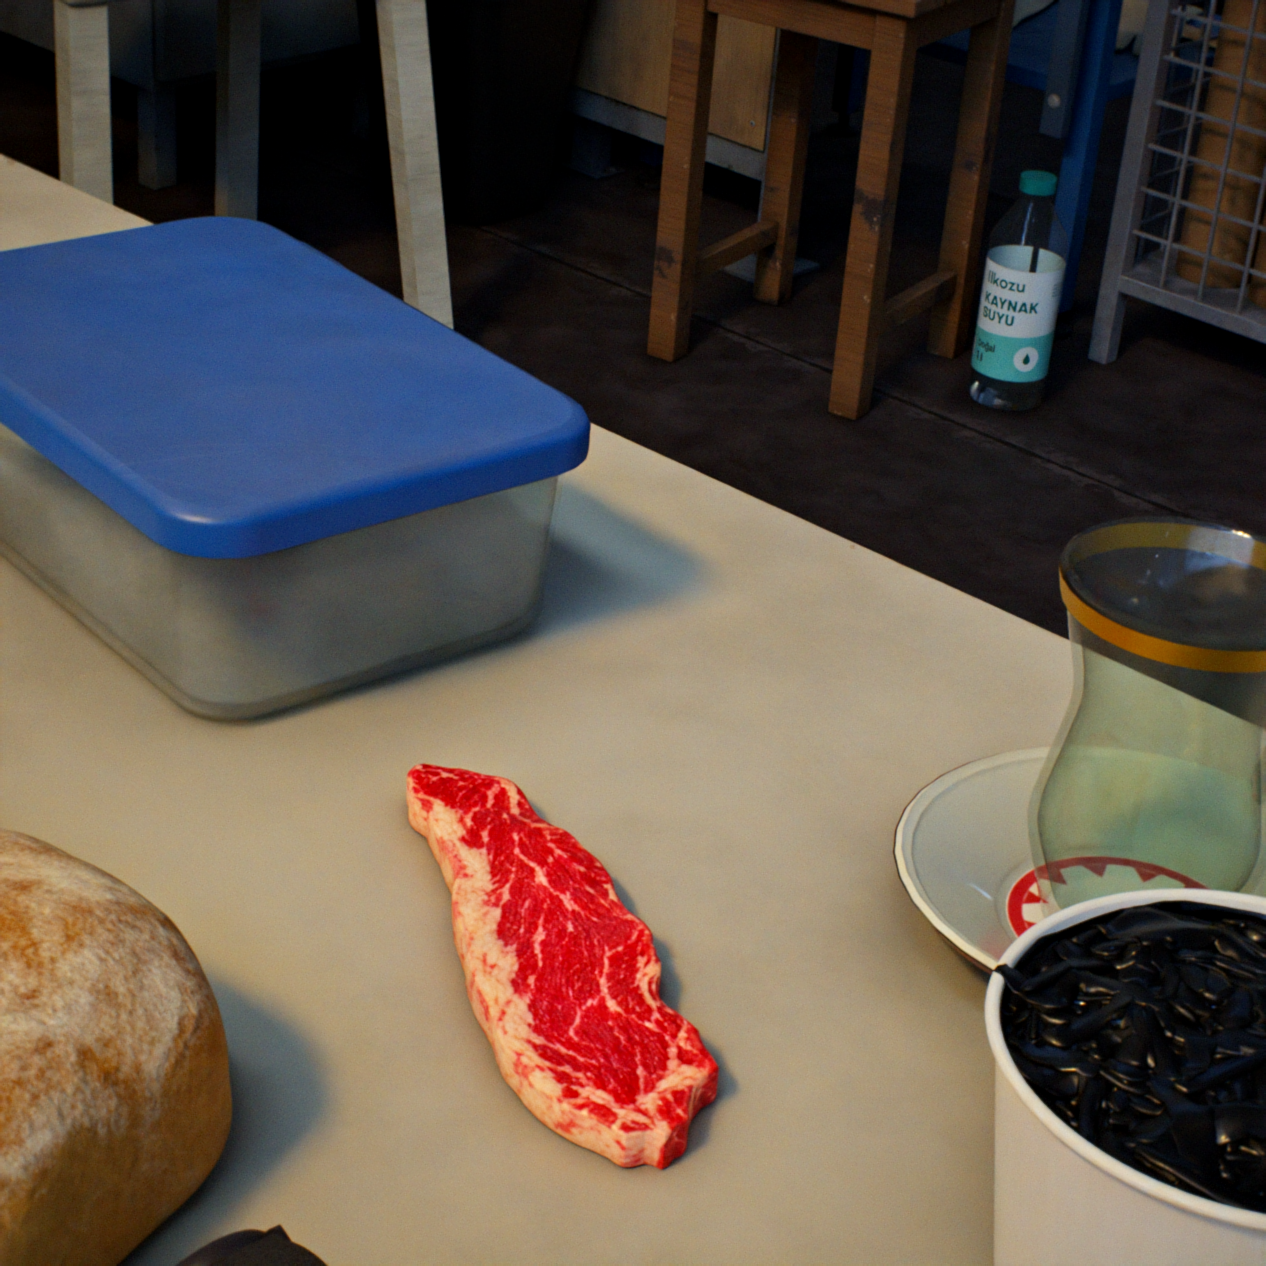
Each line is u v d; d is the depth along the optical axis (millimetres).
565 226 3197
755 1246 483
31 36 3254
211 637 675
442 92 3099
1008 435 2719
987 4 2683
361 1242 475
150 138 3165
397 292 2949
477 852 577
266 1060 520
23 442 773
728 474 2573
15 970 451
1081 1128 432
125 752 621
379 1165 495
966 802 603
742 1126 514
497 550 734
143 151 3183
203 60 3130
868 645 700
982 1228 492
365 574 714
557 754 636
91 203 966
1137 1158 425
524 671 672
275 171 3297
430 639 684
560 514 758
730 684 675
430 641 683
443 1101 513
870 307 2659
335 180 3284
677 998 550
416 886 580
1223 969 475
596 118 3257
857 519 2503
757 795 626
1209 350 2990
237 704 646
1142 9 3167
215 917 563
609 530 751
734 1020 545
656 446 2621
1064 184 2909
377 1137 502
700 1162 503
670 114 2705
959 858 588
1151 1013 458
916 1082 531
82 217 952
